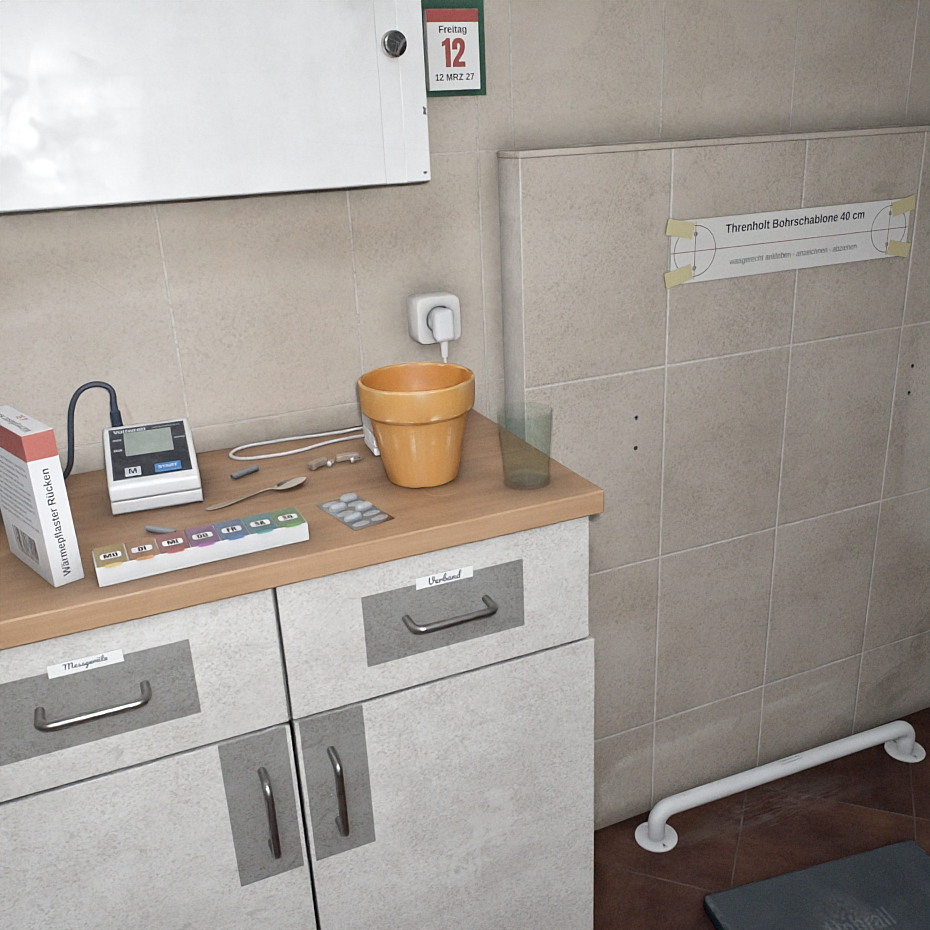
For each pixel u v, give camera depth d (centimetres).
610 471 151.1
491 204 136.1
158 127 97.6
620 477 152.3
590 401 145.3
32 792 94.3
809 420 165.3
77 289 117.3
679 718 175.5
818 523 174.4
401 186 129.9
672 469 156.2
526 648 114.4
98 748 95.7
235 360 128.1
